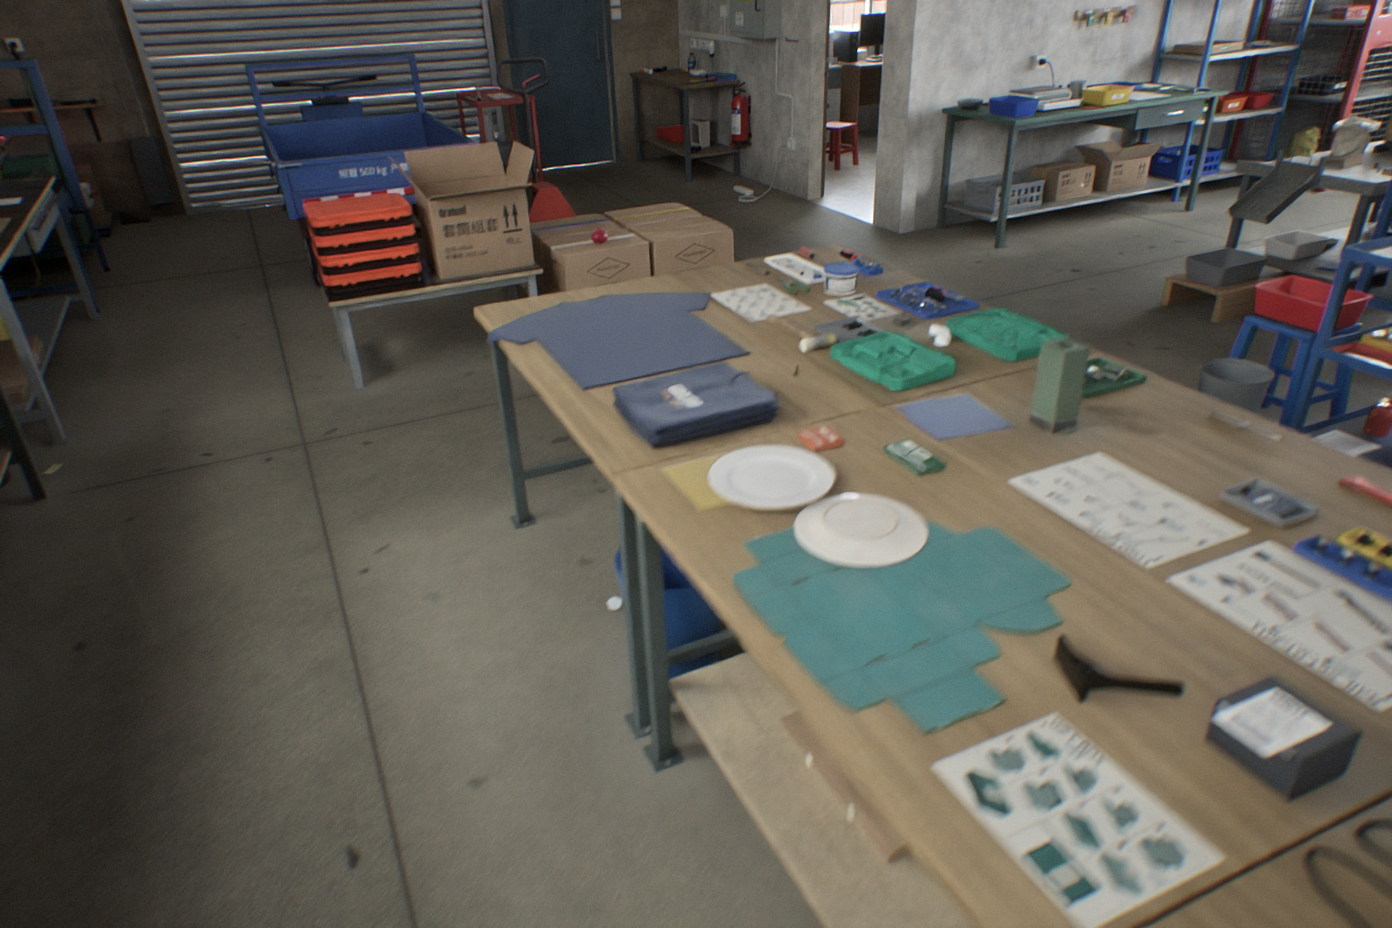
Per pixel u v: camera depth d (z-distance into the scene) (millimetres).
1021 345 2521
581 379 2487
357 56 7894
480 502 3529
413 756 2412
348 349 4418
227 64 7543
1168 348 4587
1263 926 1067
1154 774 1258
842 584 1646
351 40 7834
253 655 2794
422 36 8040
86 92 7293
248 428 4174
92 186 7086
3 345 4547
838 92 9322
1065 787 1242
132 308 5714
